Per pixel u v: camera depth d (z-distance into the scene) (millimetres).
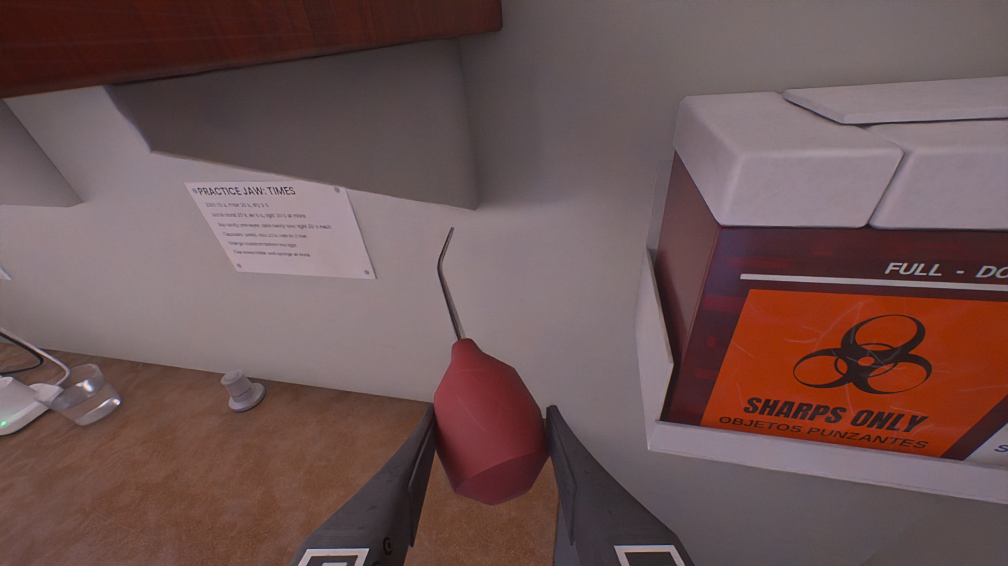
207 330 480
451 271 332
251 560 334
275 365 493
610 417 401
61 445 457
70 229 420
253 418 464
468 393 137
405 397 468
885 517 396
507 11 211
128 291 468
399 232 319
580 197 265
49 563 347
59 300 521
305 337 441
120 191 366
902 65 188
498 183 273
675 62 208
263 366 502
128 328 524
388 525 87
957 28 176
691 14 194
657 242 269
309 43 71
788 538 460
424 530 341
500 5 206
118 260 434
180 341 512
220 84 83
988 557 318
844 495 390
